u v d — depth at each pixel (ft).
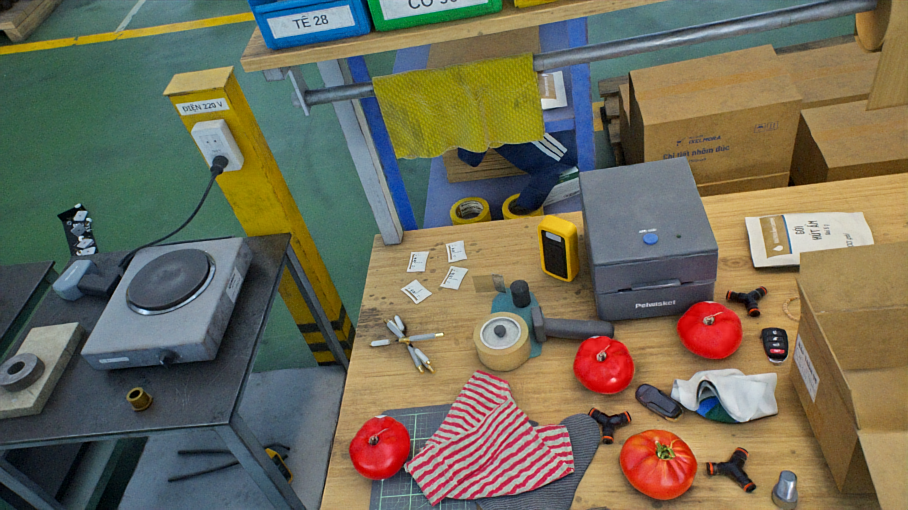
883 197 4.637
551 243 4.508
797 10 3.342
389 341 4.575
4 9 17.382
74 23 17.404
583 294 4.573
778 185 7.126
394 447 3.821
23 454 7.414
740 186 7.145
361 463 3.802
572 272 4.590
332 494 3.948
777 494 3.407
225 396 4.958
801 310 3.551
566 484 3.688
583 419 3.900
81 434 5.003
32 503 5.818
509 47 5.965
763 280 4.363
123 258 5.959
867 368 3.809
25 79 15.653
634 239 4.059
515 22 3.120
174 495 6.690
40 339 5.629
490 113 3.803
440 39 3.199
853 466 3.263
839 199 4.699
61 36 16.982
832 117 7.449
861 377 3.780
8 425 5.211
